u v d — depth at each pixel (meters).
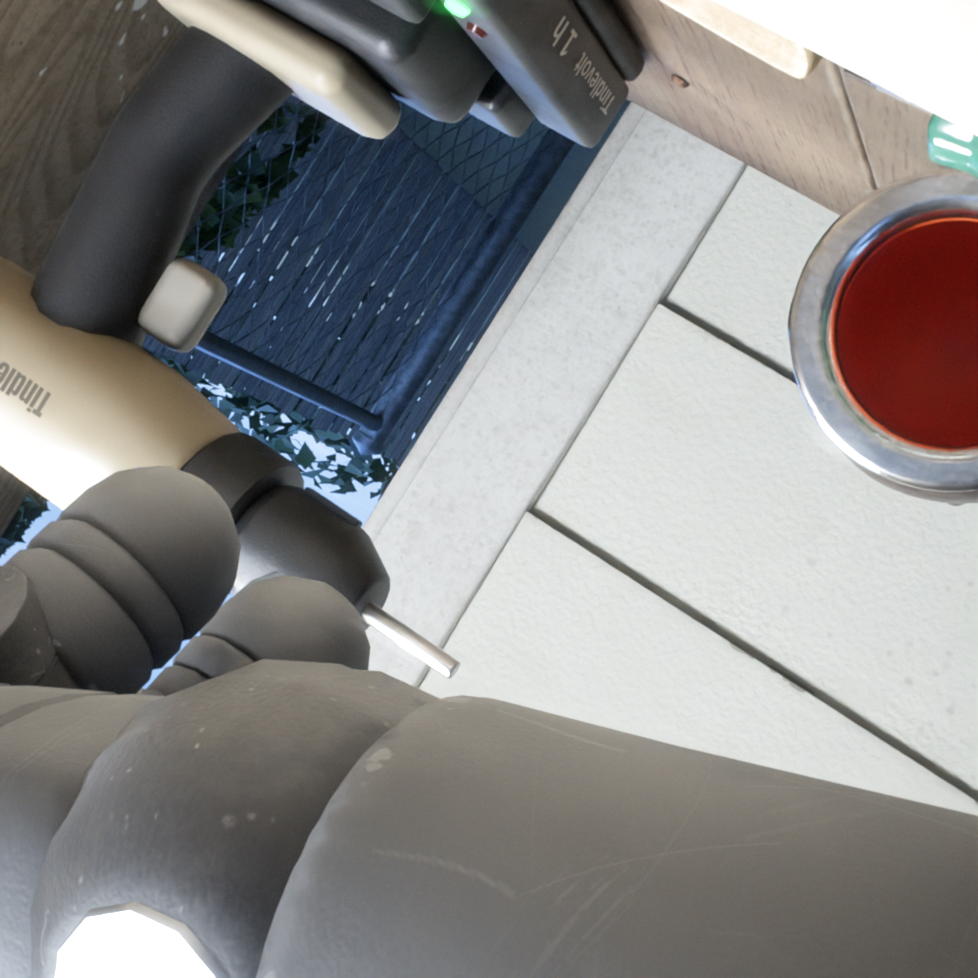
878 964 0.083
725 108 0.686
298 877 0.096
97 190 0.635
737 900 0.087
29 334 0.625
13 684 0.185
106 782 0.106
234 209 3.507
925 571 1.077
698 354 1.132
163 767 0.104
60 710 0.119
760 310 1.130
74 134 1.075
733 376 1.124
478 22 0.573
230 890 0.098
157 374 0.625
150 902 0.099
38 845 0.107
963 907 0.085
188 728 0.105
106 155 0.639
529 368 1.157
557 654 1.135
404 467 1.172
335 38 0.605
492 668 1.147
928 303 0.591
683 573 1.122
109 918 0.100
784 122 0.651
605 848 0.092
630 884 0.089
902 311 0.591
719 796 0.095
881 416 0.586
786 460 1.109
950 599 1.071
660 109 0.759
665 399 1.136
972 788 1.057
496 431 1.158
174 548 0.197
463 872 0.093
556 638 1.136
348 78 0.608
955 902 0.085
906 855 0.089
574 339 1.151
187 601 0.198
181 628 0.200
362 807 0.098
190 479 0.203
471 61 0.632
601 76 0.650
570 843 0.093
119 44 1.062
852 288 0.577
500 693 1.144
